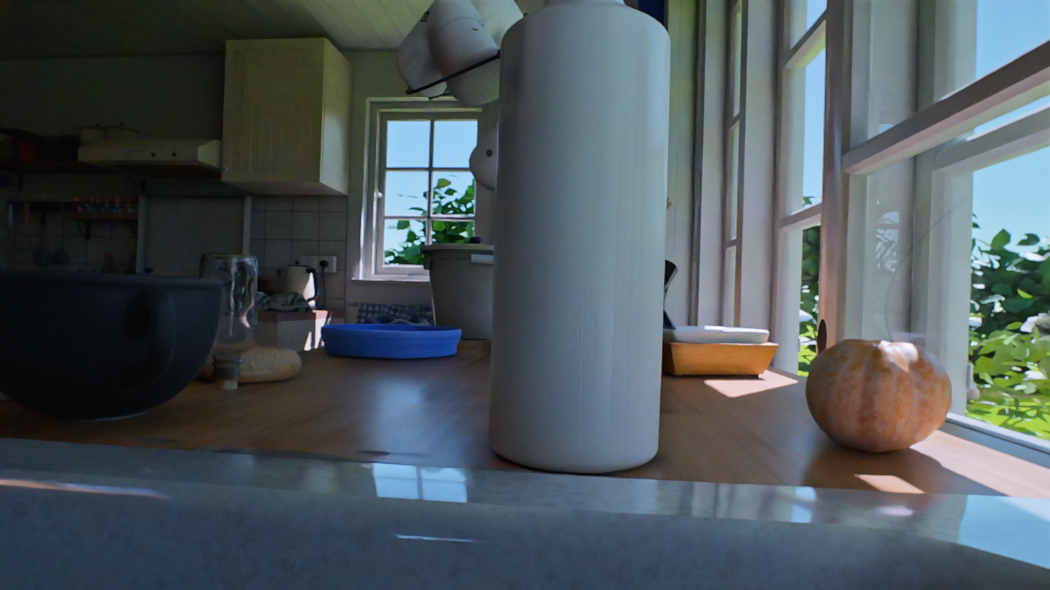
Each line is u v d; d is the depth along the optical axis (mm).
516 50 245
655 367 248
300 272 2640
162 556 155
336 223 2885
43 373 264
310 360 619
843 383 276
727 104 1320
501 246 252
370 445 270
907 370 267
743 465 254
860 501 165
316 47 2566
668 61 252
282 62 2582
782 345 948
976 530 144
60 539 158
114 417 302
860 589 137
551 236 232
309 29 2659
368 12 2487
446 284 1018
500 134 257
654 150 241
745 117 990
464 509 154
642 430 241
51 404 276
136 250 2991
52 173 3045
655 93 241
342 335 650
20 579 158
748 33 987
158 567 155
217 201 2889
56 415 287
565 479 180
